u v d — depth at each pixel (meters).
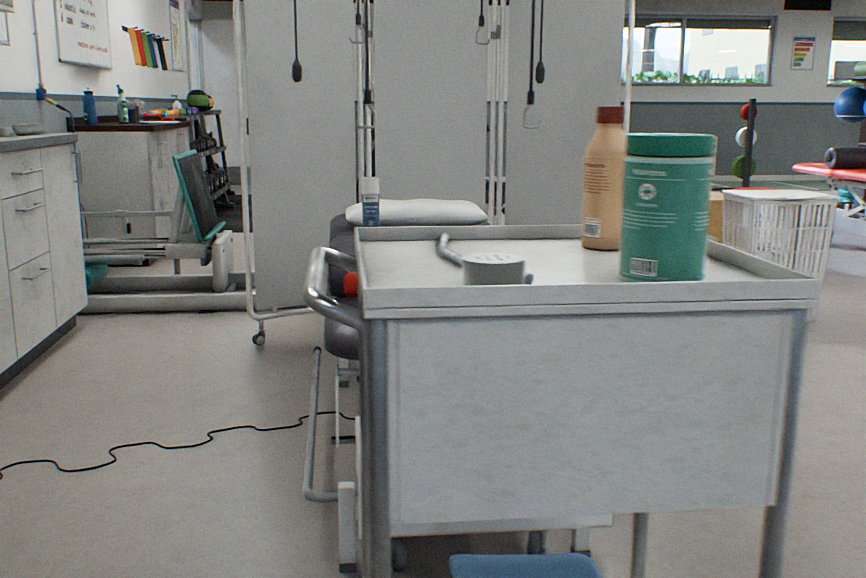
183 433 2.683
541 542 1.914
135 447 2.572
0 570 1.891
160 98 8.000
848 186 6.228
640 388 0.928
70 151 3.764
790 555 1.964
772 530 0.987
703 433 0.947
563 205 3.802
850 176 5.911
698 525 2.103
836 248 6.226
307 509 2.180
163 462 2.465
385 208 2.942
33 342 3.266
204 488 2.298
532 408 0.919
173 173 6.007
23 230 3.186
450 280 1.015
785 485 0.973
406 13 3.710
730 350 0.929
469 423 0.915
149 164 5.321
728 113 11.688
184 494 2.262
